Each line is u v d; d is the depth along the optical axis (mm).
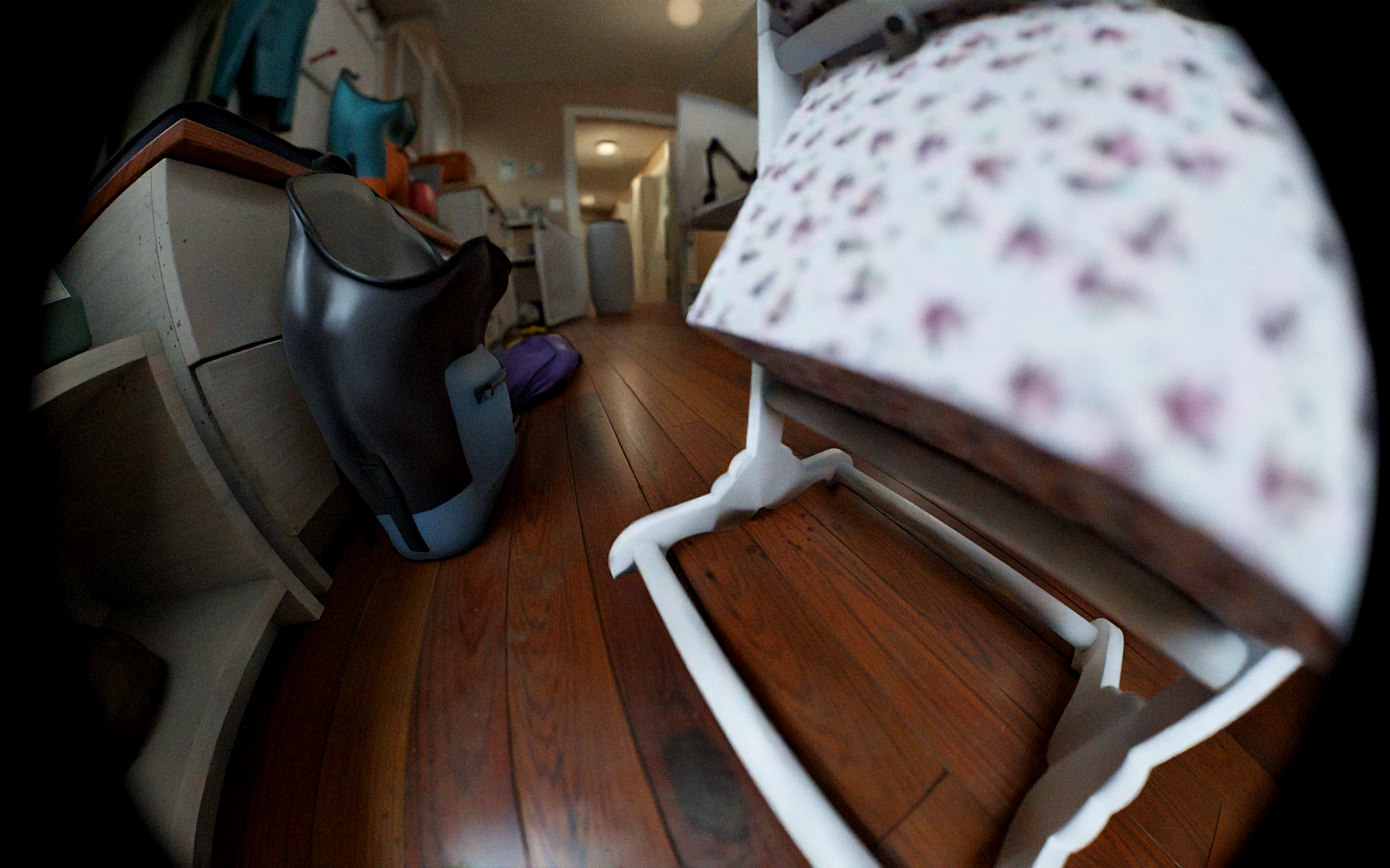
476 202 1033
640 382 787
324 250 127
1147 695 84
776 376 252
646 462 443
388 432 184
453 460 252
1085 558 76
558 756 135
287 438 173
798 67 127
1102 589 68
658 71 1815
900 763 124
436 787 100
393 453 197
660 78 1923
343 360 148
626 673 189
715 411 608
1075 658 138
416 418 198
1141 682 95
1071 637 142
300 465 187
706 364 945
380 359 164
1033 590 180
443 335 227
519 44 1184
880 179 88
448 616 211
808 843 82
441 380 227
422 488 227
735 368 900
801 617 228
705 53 1589
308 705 106
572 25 1127
